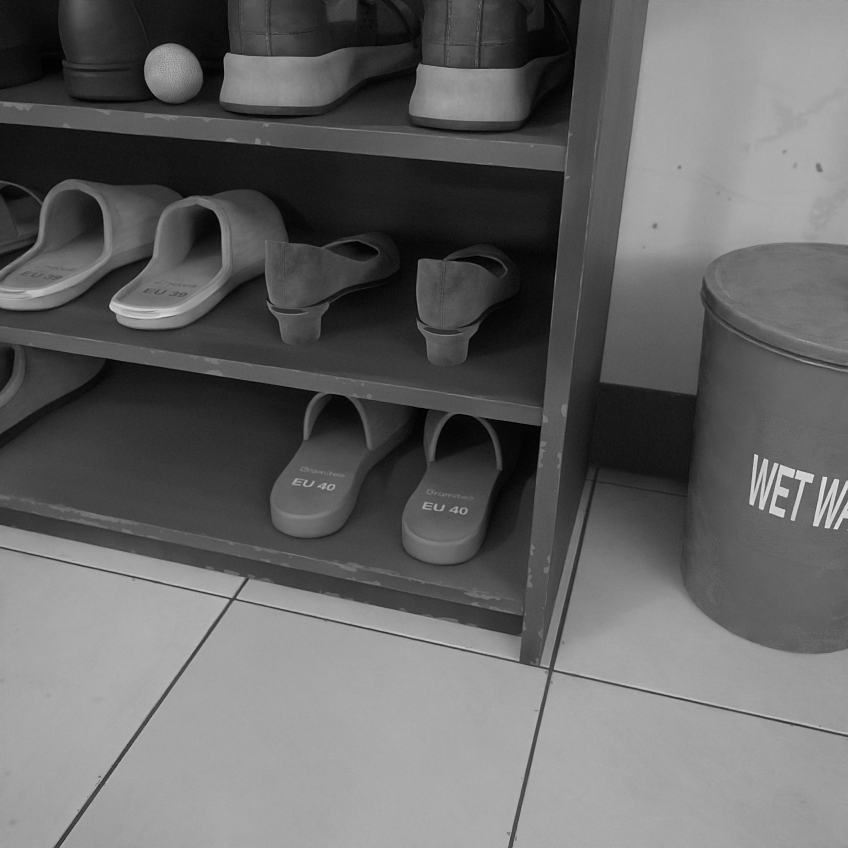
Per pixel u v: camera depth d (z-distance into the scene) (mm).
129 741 690
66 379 997
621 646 782
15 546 892
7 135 1025
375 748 685
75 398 1015
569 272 580
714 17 774
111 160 1001
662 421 976
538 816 636
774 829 630
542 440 648
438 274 650
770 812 641
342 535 808
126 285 773
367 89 698
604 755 682
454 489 827
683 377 946
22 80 696
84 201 898
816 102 783
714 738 697
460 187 901
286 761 674
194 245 885
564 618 814
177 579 852
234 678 745
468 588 748
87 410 998
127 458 914
